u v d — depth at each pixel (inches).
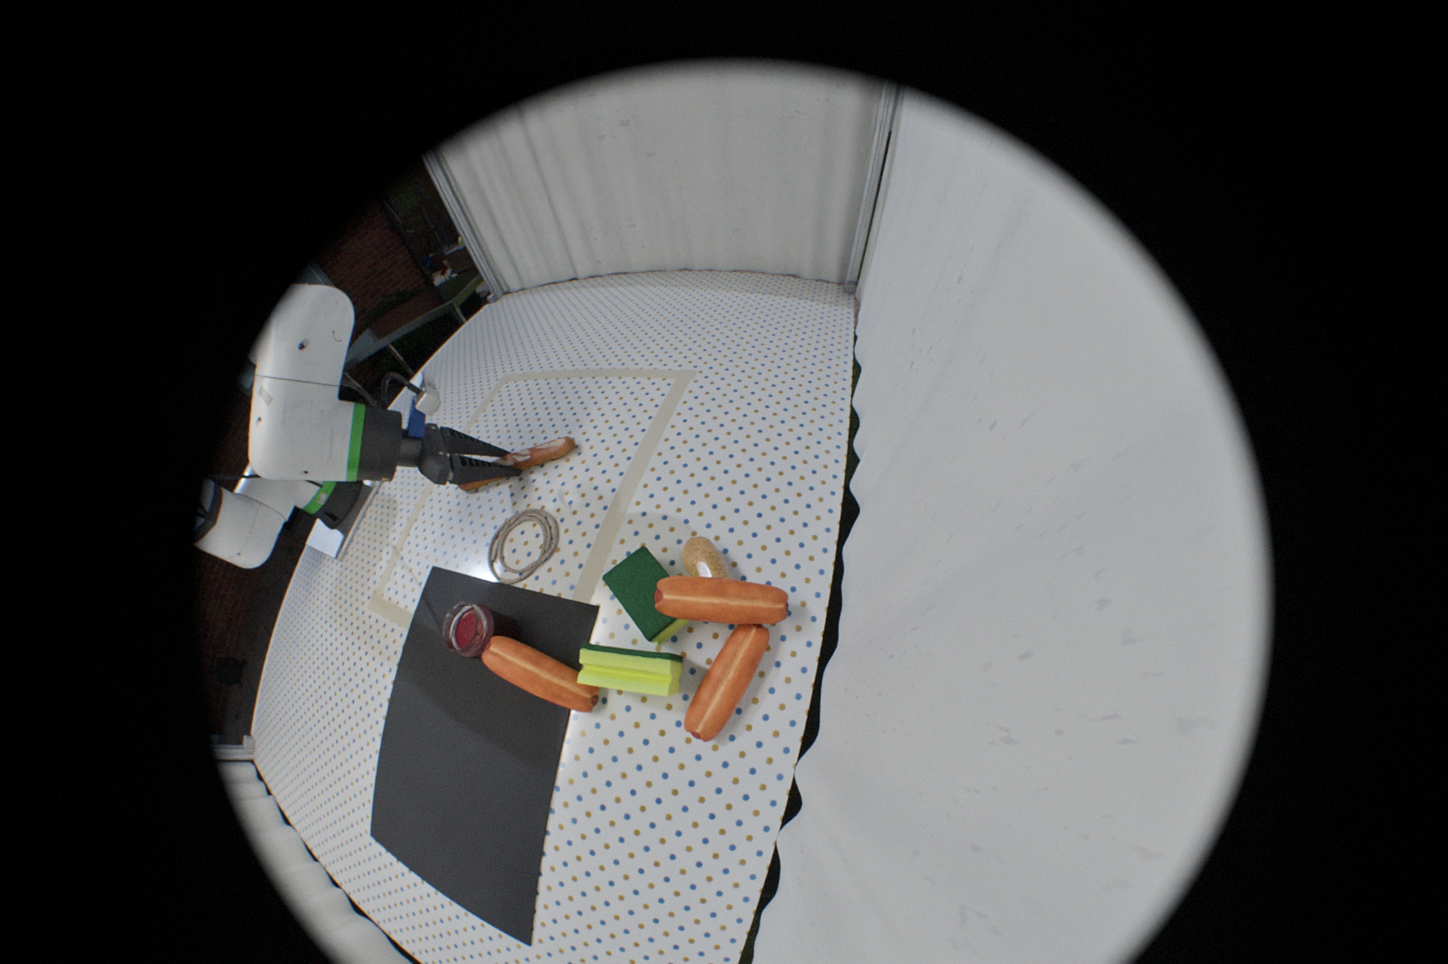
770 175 16.97
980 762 3.69
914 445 8.37
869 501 13.80
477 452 16.93
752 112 11.40
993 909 2.12
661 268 28.64
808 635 15.13
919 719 5.62
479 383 23.17
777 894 11.31
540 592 16.01
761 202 19.84
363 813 11.90
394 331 35.86
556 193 18.73
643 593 14.17
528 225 22.20
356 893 9.83
